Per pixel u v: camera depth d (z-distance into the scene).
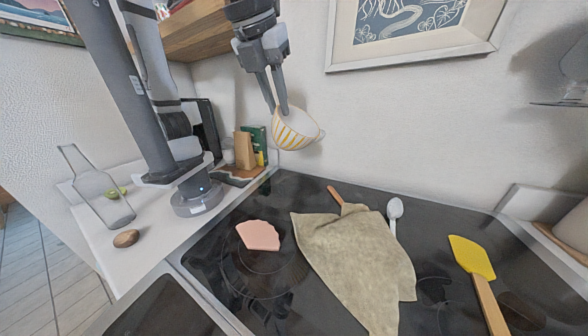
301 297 0.248
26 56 0.419
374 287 0.244
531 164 0.353
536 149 0.340
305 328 0.215
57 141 0.485
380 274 0.252
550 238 0.330
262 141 0.683
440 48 0.340
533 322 0.210
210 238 0.363
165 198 0.542
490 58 0.322
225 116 0.822
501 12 0.282
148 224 0.428
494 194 0.406
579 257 0.288
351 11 0.388
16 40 0.404
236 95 0.722
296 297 0.248
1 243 1.409
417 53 0.355
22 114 0.427
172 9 0.465
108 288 1.020
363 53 0.410
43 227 1.575
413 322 0.215
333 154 0.594
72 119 0.504
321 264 0.290
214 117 0.790
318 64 0.492
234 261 0.308
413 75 0.391
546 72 0.296
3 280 1.099
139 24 0.270
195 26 0.407
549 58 0.289
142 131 0.281
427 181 0.471
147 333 0.222
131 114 0.265
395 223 0.379
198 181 0.448
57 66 0.463
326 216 0.398
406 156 0.472
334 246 0.318
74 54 0.487
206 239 0.360
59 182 0.501
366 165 0.546
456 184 0.438
